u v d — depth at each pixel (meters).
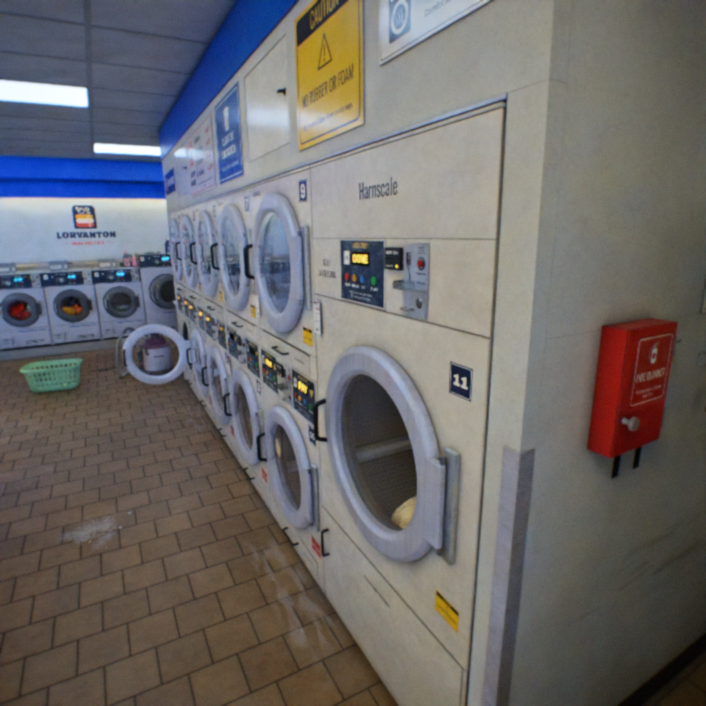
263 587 2.320
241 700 1.740
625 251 1.044
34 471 3.489
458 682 1.329
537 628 1.211
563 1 0.807
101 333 7.733
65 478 3.386
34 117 4.293
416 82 1.153
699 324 1.283
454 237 1.107
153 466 3.563
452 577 1.295
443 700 1.413
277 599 2.241
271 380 2.543
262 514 2.937
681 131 1.055
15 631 2.043
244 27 2.179
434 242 1.175
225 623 2.100
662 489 1.387
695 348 1.300
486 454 1.108
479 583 1.192
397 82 1.220
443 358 1.205
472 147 1.017
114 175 6.864
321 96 1.596
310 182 1.782
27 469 3.519
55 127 4.718
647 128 0.992
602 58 0.882
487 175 0.990
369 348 1.488
